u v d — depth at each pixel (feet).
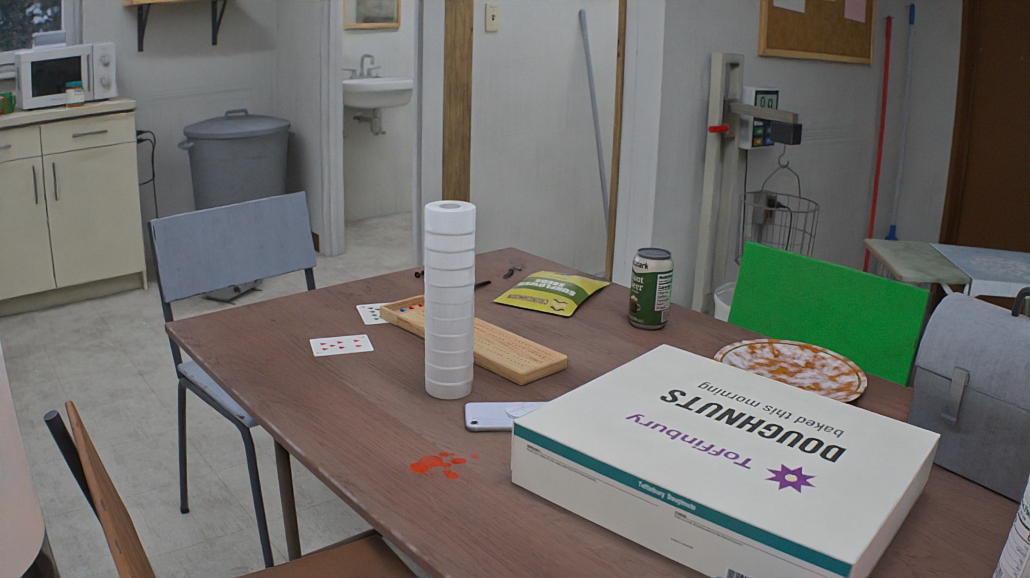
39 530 2.106
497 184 11.364
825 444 2.597
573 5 11.344
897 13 10.441
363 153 15.766
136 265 11.536
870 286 4.750
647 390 3.004
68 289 11.140
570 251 12.642
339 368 3.711
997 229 10.946
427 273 3.315
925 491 2.711
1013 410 2.549
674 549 2.397
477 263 5.301
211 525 6.337
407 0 15.388
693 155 8.083
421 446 3.067
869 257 11.169
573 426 2.732
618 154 8.084
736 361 3.799
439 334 3.357
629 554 2.442
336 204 13.469
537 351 3.799
